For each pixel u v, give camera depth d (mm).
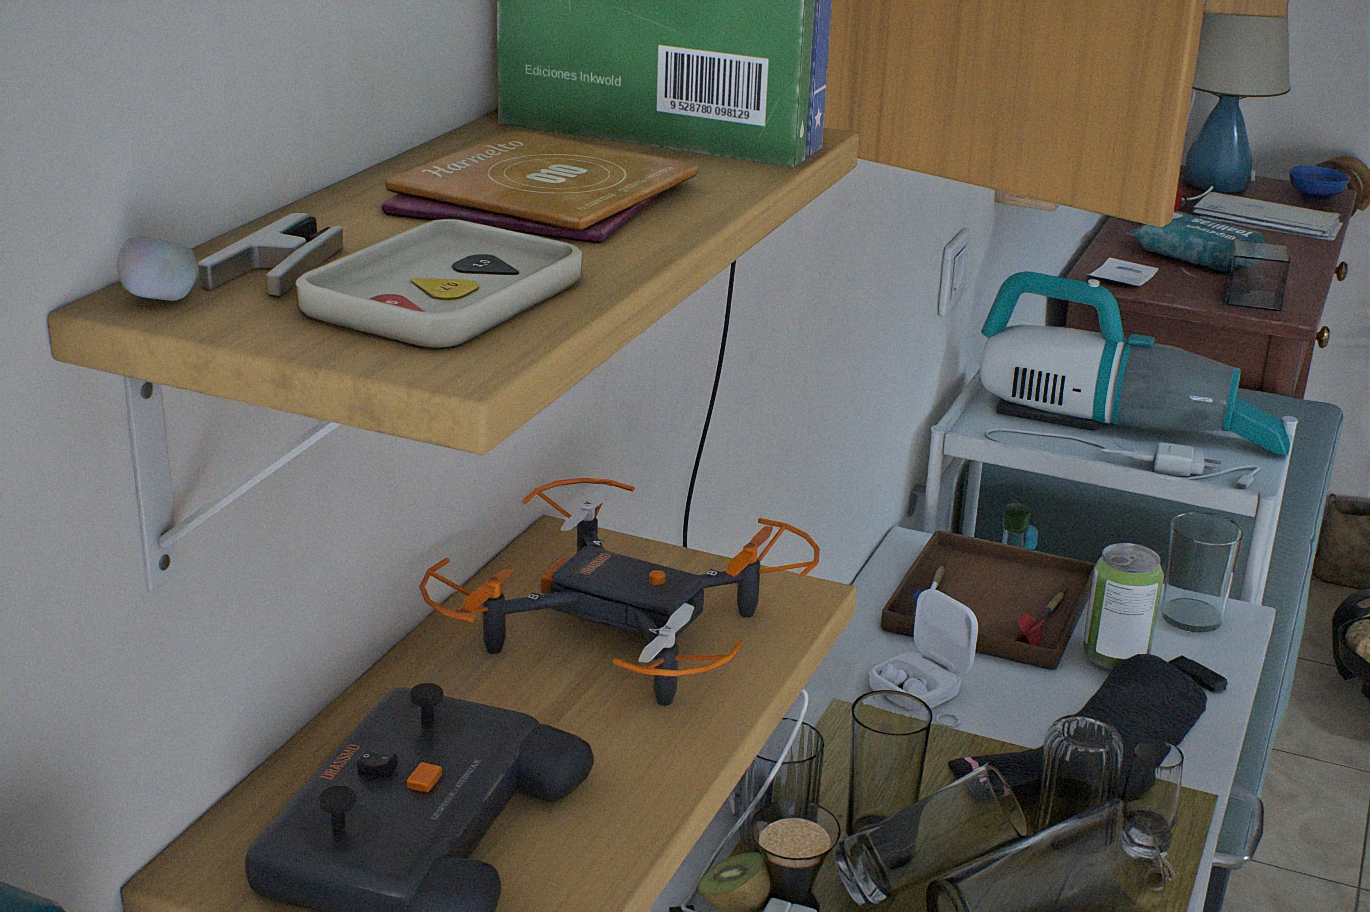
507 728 859
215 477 795
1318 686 3241
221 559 812
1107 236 2867
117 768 770
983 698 1690
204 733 827
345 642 932
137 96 696
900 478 2015
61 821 741
